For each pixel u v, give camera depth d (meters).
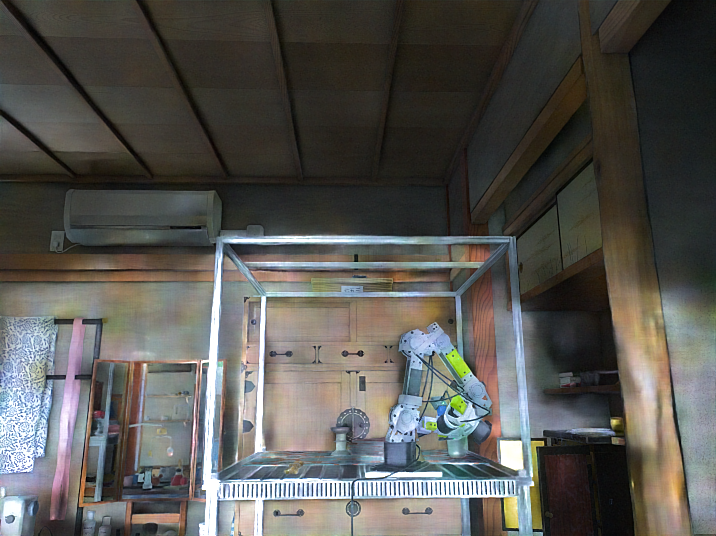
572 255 2.020
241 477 1.605
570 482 2.024
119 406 2.911
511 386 2.648
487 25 2.035
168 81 2.375
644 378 1.246
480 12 1.967
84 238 3.118
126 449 2.889
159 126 2.758
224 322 3.198
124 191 3.140
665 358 1.260
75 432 3.034
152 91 2.449
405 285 3.287
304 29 2.048
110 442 2.852
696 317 1.310
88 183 3.354
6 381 2.987
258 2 1.910
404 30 2.058
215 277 1.687
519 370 1.645
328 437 2.608
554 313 2.736
